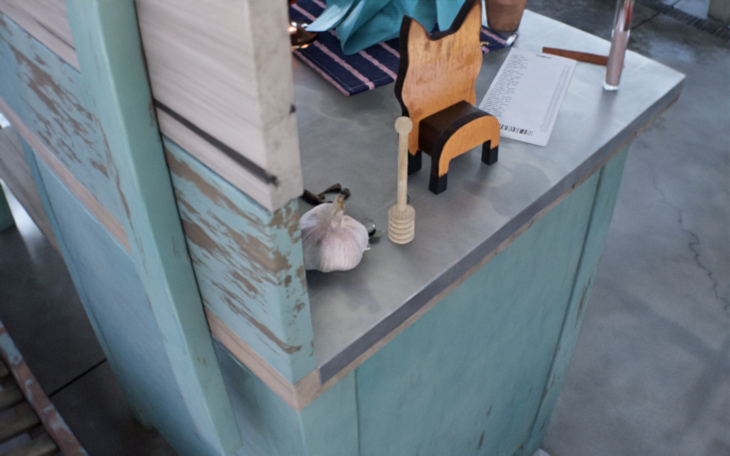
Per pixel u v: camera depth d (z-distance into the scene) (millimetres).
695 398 1363
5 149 1655
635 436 1305
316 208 522
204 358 530
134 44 358
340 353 470
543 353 998
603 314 1560
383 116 689
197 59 325
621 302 1586
